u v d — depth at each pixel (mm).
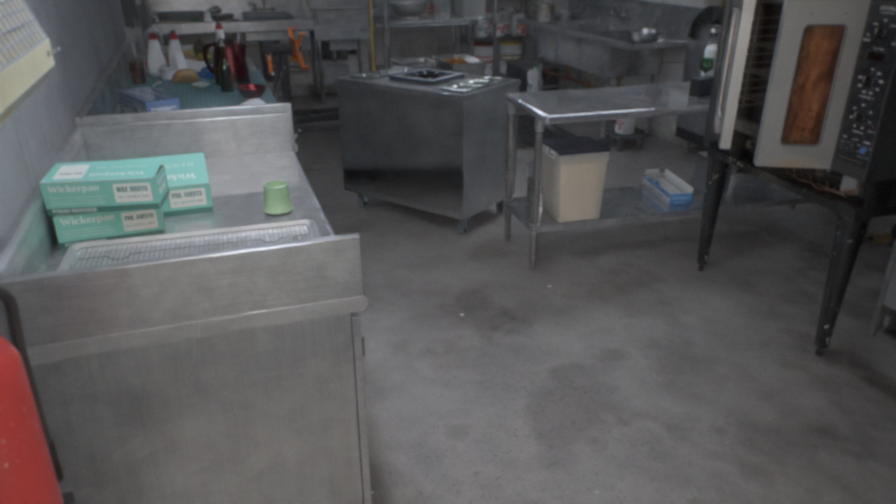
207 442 1714
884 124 2626
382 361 3055
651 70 6248
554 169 3771
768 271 3872
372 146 4442
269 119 2780
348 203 4914
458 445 2544
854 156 2744
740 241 4258
